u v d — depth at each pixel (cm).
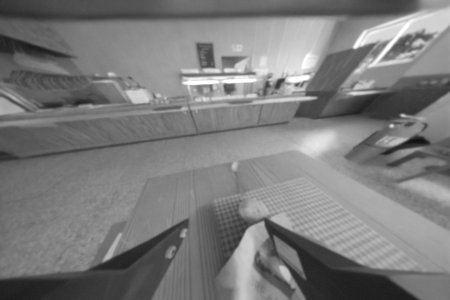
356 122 255.6
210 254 20.9
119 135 185.1
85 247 69.8
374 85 280.6
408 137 94.5
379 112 261.8
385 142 103.4
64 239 74.4
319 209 27.1
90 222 83.5
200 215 27.4
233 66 653.2
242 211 25.5
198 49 267.9
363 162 127.4
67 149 180.1
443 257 19.0
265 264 19.0
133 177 126.1
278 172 39.7
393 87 255.7
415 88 212.1
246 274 16.7
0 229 82.3
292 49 318.8
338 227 23.5
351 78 229.6
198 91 342.5
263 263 19.2
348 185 33.2
